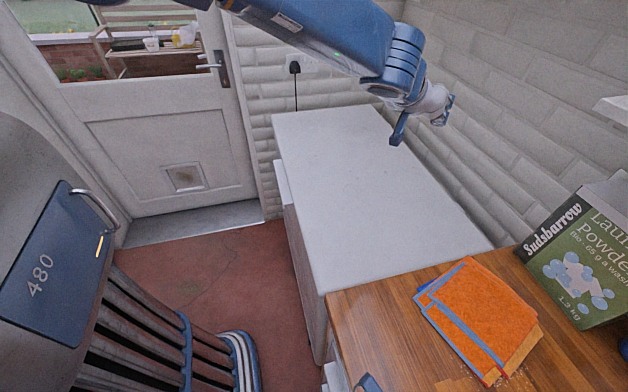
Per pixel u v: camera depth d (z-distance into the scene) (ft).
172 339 2.124
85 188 1.296
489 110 2.580
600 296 1.579
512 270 2.021
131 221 5.855
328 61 0.939
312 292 2.577
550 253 1.839
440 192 2.894
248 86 3.799
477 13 2.526
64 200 1.105
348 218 2.593
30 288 0.868
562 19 1.884
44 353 0.889
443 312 1.721
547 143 2.114
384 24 0.876
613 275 1.502
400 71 0.976
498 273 2.000
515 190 2.455
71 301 1.029
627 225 1.407
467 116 2.868
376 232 2.481
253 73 3.690
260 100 4.000
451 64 2.952
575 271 1.696
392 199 2.796
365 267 2.218
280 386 3.856
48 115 4.008
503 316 1.682
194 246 5.498
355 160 3.256
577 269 1.683
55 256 0.997
